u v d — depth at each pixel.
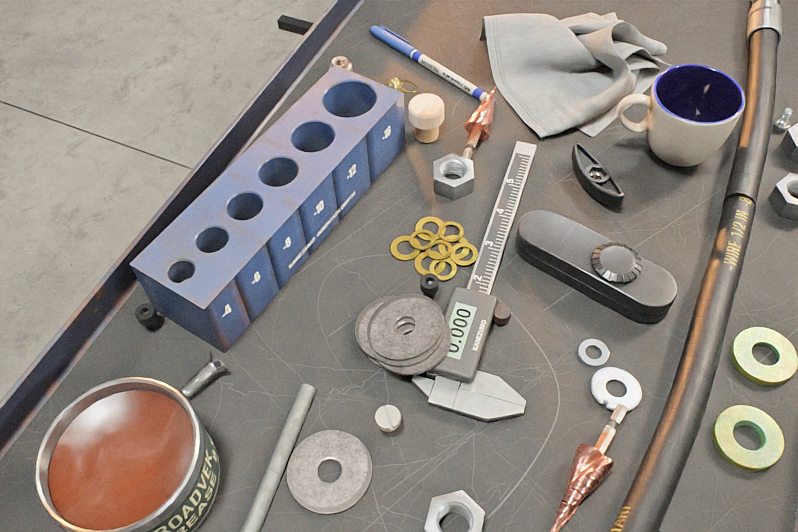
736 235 0.499
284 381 0.469
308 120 0.533
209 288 0.448
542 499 0.419
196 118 1.868
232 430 0.451
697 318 0.464
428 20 0.685
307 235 0.512
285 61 0.617
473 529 0.395
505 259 0.520
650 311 0.471
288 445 0.437
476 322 0.472
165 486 0.395
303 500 0.421
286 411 0.457
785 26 0.661
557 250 0.494
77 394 0.469
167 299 0.469
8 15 2.164
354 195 0.549
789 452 0.429
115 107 1.904
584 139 0.587
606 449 0.435
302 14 2.109
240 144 0.592
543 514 0.414
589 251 0.493
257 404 0.461
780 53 0.640
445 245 0.528
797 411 0.444
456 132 0.597
